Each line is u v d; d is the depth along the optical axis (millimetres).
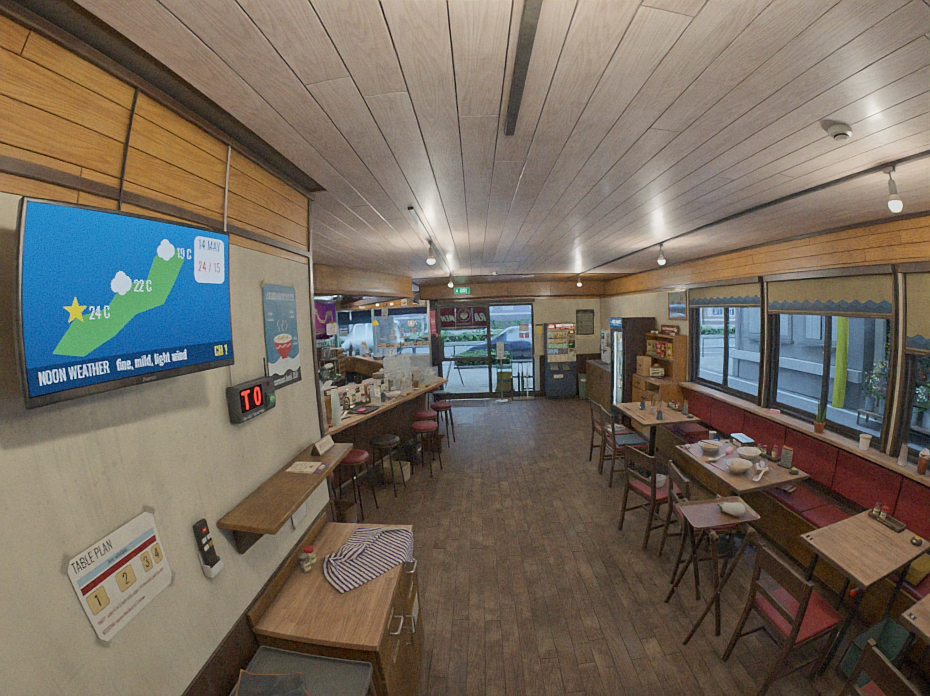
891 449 1583
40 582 385
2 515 341
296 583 1360
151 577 698
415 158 1513
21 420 421
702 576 2282
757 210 1951
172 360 702
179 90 739
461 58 824
